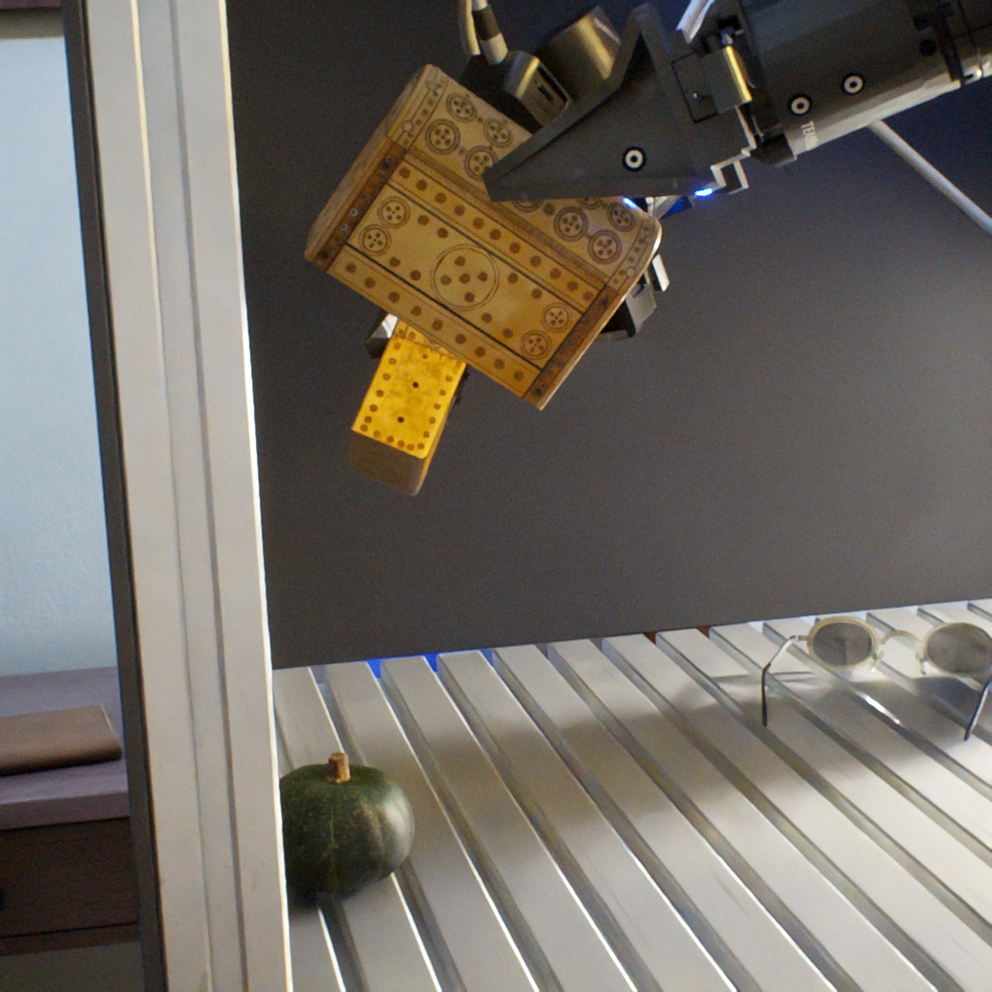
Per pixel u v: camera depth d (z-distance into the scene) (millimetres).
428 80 627
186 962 584
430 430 879
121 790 1295
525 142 619
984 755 979
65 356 1566
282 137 1132
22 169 1533
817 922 786
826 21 597
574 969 752
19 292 1550
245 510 562
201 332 549
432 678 1158
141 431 551
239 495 560
